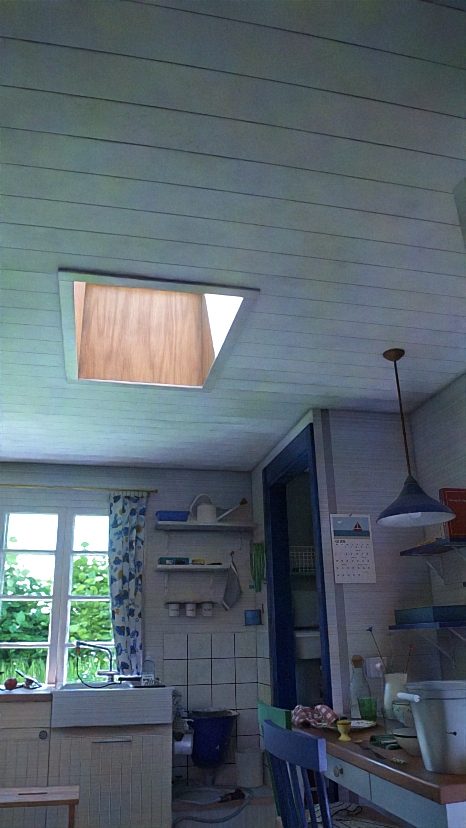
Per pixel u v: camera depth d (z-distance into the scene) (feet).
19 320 7.148
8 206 5.252
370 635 8.937
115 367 8.940
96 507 12.675
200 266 6.204
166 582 12.571
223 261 6.130
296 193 5.197
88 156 4.731
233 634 12.471
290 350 8.070
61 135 4.518
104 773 9.239
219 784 11.301
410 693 4.924
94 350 8.964
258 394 9.499
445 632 8.948
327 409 10.162
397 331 7.618
